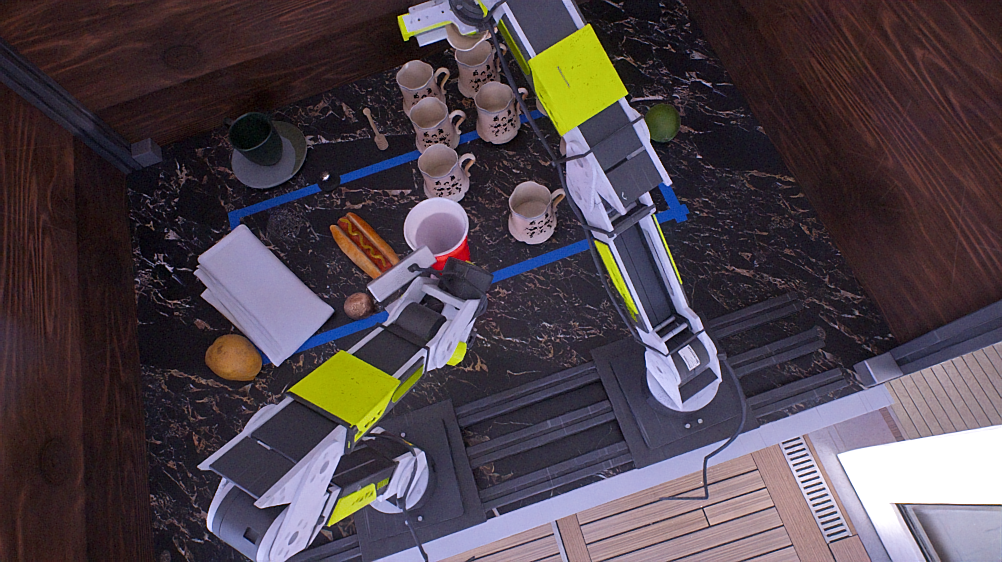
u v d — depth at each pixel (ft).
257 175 3.605
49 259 2.850
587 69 1.726
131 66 3.232
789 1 2.750
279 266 3.201
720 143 3.331
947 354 2.345
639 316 2.195
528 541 5.137
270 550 1.436
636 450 2.664
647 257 2.245
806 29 2.700
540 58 1.700
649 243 2.202
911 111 2.273
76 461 2.594
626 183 1.778
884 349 2.809
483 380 2.992
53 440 2.511
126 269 3.436
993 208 2.068
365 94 3.782
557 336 3.030
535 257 3.210
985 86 1.945
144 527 2.868
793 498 5.009
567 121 1.726
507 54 3.761
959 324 2.231
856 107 2.554
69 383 2.707
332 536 2.802
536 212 3.277
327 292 3.287
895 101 2.333
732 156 3.291
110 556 2.602
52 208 2.994
